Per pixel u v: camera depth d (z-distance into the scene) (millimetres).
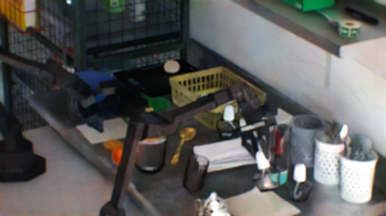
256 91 3741
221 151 3391
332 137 3216
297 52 3587
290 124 3371
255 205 3163
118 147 3372
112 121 3684
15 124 3472
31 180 3419
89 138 3560
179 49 4178
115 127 3641
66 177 3442
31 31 4176
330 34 3026
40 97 3862
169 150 3492
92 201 3302
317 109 3553
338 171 3282
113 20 3986
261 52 3783
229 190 3253
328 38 2997
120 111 3763
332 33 3034
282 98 3650
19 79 4683
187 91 3710
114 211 2891
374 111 3289
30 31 4346
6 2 4307
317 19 3140
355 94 3355
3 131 3388
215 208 2992
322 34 3025
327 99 3492
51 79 3323
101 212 2952
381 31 3056
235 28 3903
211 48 4086
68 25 4149
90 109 3367
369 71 3270
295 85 3638
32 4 4184
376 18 3156
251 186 3279
